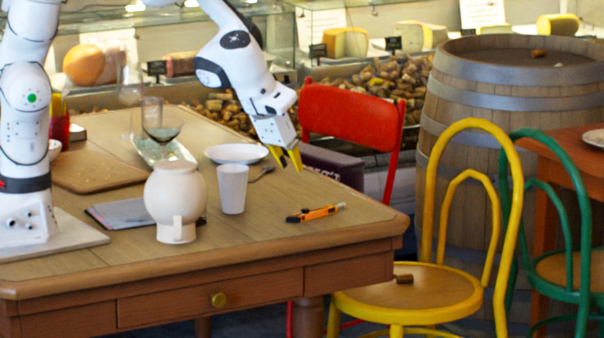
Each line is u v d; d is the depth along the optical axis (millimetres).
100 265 3357
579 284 4147
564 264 4298
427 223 4332
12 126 3394
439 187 4810
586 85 4671
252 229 3607
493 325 4825
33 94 3327
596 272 4231
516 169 4009
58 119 4252
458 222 4772
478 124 4141
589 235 3948
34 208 3455
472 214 4734
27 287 3238
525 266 4251
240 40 3409
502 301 4078
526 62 4915
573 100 4646
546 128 4636
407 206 5360
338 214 3722
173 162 3522
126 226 3603
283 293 3597
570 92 4645
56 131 4248
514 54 5034
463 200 4743
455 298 4047
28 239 3447
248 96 3459
